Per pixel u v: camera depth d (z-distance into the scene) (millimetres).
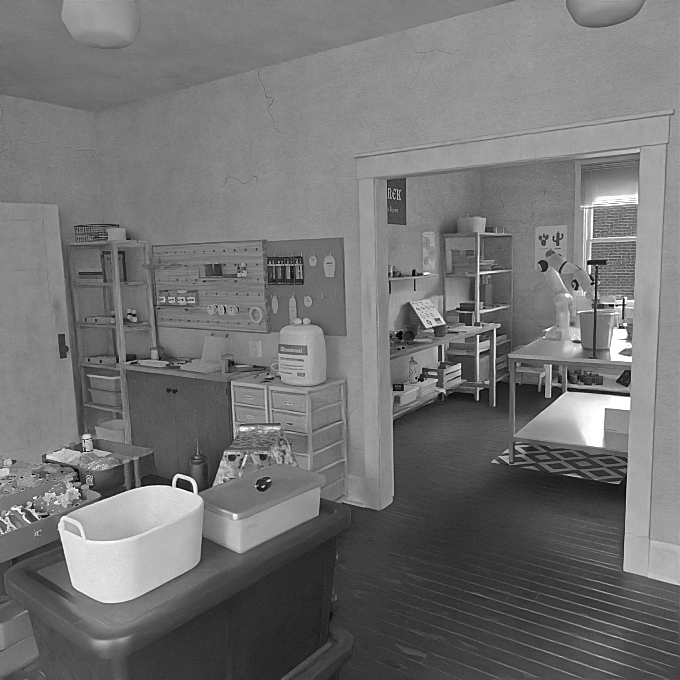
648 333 2840
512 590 2893
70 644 1387
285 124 3894
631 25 2733
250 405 3808
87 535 1530
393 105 3448
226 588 1424
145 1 2891
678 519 2887
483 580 2988
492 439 5245
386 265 3731
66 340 4687
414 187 6106
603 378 6932
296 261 3895
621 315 6739
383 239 3684
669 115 2678
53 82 4129
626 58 2761
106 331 5124
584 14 2090
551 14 2916
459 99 3226
